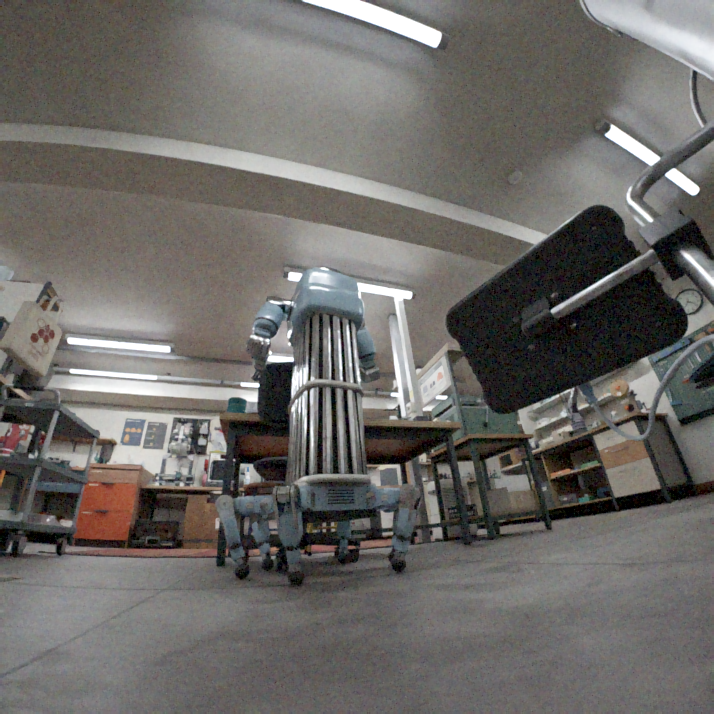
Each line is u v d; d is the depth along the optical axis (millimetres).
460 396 2525
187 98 1548
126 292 2849
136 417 4436
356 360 1246
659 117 1683
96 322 3186
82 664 234
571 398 3694
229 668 259
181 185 1807
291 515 786
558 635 271
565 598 392
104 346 3595
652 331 325
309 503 893
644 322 330
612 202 2301
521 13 1276
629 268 313
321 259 2738
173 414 4634
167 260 2575
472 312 490
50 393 3961
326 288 1313
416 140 1886
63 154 1506
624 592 359
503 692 187
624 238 330
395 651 291
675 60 1368
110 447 3689
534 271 412
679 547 550
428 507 4483
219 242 2476
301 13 1270
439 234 2313
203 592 669
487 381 491
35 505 3468
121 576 883
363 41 1399
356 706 191
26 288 1725
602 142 1872
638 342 338
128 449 4195
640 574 427
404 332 2885
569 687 176
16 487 1621
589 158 1981
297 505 802
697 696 125
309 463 991
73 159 1544
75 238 2242
